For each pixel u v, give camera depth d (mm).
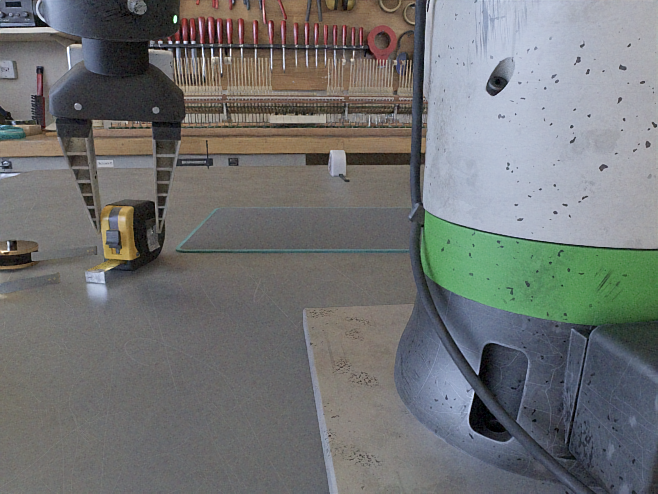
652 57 153
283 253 546
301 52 2171
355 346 304
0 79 2105
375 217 715
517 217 183
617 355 158
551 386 189
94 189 447
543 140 171
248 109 1976
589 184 168
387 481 193
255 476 214
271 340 342
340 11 2137
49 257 506
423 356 233
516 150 178
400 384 249
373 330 326
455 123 198
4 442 232
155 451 229
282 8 2092
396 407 242
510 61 173
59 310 388
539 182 175
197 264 506
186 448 232
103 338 342
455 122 198
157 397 273
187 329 358
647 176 163
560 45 161
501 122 179
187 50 2126
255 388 283
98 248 562
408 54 2213
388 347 303
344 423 229
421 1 212
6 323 363
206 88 1924
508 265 190
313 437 241
